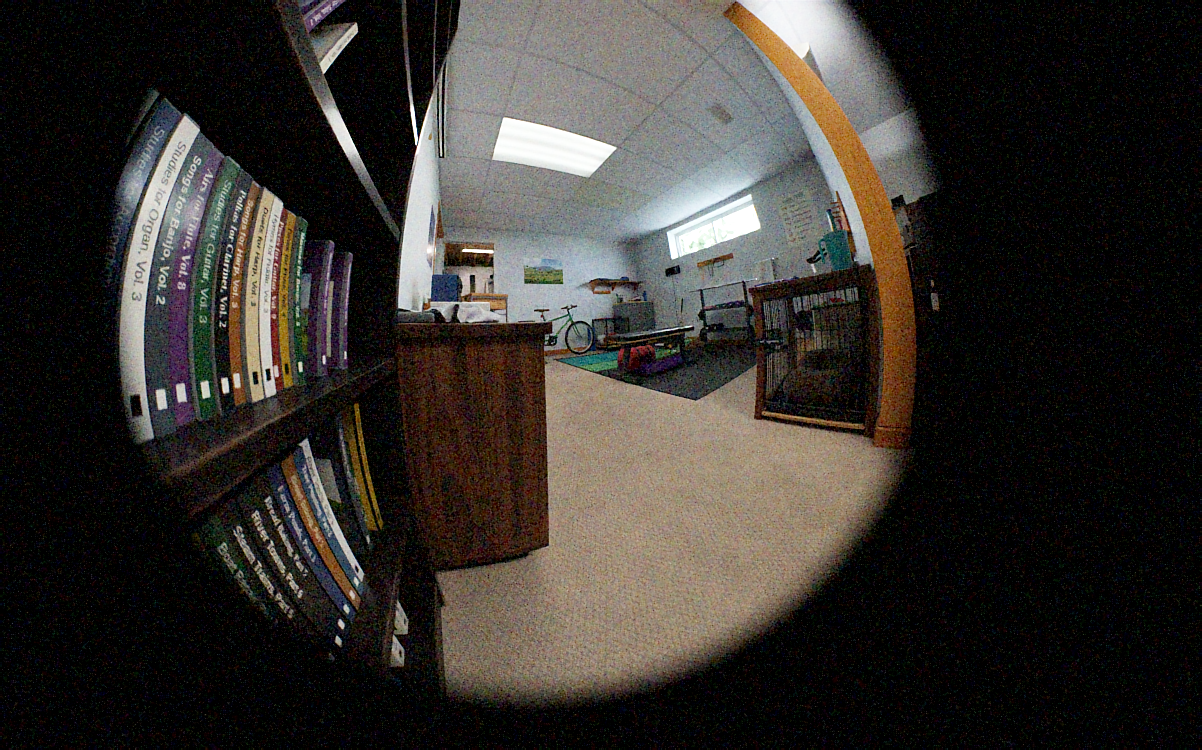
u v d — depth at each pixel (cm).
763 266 221.9
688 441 75.8
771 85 88.3
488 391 36.9
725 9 53.2
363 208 20.4
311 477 9.4
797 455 38.2
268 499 5.1
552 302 416.5
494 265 393.5
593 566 29.1
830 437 34.9
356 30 10.6
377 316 28.5
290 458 8.1
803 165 153.1
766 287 77.0
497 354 38.6
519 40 99.0
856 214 39.9
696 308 339.5
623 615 15.4
